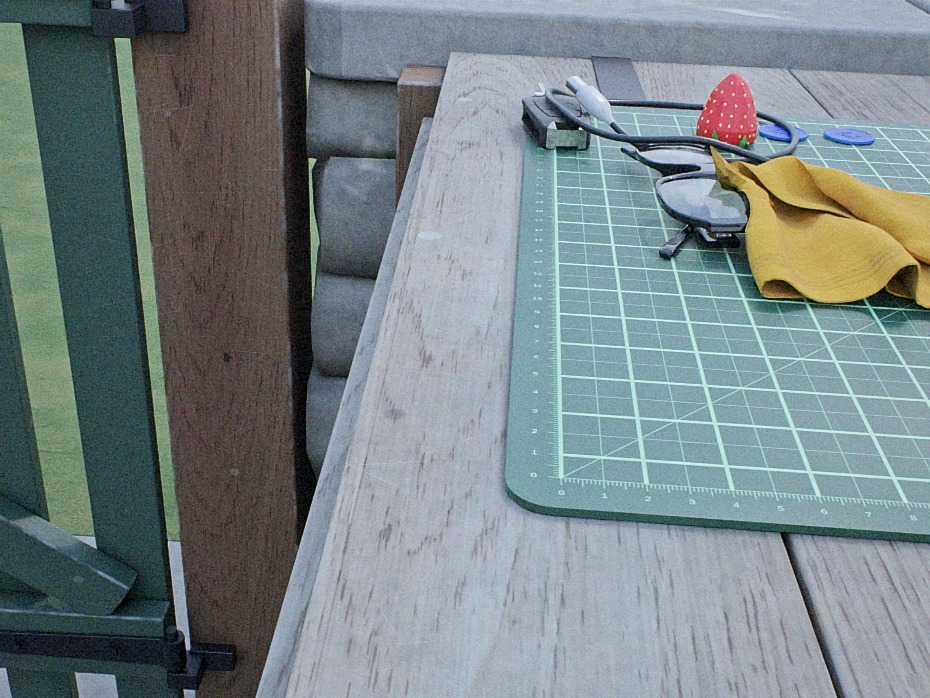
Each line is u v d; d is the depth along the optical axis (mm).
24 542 1059
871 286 444
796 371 393
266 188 919
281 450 1039
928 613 284
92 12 814
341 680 254
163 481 1809
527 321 420
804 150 638
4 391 1016
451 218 525
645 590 287
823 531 311
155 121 896
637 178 580
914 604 287
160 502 1076
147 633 1105
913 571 299
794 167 534
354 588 283
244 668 1169
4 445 1044
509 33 853
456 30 854
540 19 848
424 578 288
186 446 1042
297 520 1080
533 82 770
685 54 856
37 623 1105
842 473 335
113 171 912
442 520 311
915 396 380
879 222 493
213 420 1027
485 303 441
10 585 1123
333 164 921
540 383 377
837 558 303
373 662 260
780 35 846
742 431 355
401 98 808
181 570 1558
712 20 850
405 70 833
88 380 1006
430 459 338
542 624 274
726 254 490
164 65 875
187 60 872
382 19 852
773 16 876
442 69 840
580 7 877
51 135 900
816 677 262
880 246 455
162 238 944
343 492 321
